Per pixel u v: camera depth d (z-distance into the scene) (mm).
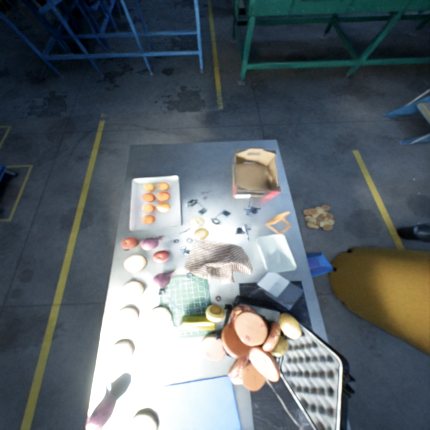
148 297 537
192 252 585
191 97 2124
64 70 2362
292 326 392
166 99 2116
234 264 570
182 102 2093
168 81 2245
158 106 2072
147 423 420
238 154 621
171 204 653
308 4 1456
